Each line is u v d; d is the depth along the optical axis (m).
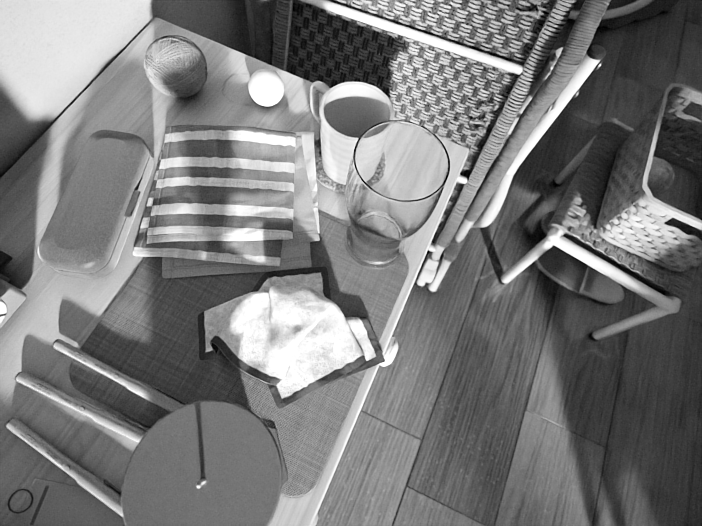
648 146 0.839
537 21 0.658
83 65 0.532
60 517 0.369
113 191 0.449
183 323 0.440
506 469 0.994
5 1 0.419
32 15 0.448
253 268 0.467
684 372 1.124
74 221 0.431
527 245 1.228
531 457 1.009
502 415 1.040
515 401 1.056
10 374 0.409
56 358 0.418
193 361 0.427
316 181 0.522
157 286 0.453
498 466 0.995
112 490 0.374
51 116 0.520
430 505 0.952
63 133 0.516
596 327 1.150
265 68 0.583
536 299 1.166
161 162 0.505
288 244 0.478
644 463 1.027
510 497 0.973
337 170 0.490
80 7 0.495
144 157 0.478
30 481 0.378
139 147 0.474
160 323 0.438
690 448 1.050
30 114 0.493
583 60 0.651
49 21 0.468
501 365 1.087
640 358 1.128
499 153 0.815
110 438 0.396
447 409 1.034
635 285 0.894
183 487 0.252
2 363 0.412
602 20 1.569
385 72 0.769
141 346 0.428
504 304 1.152
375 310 0.464
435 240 1.030
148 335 0.433
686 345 1.154
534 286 1.180
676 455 1.041
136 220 0.481
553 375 1.089
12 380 0.407
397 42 0.731
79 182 0.448
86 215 0.435
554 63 0.682
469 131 0.800
